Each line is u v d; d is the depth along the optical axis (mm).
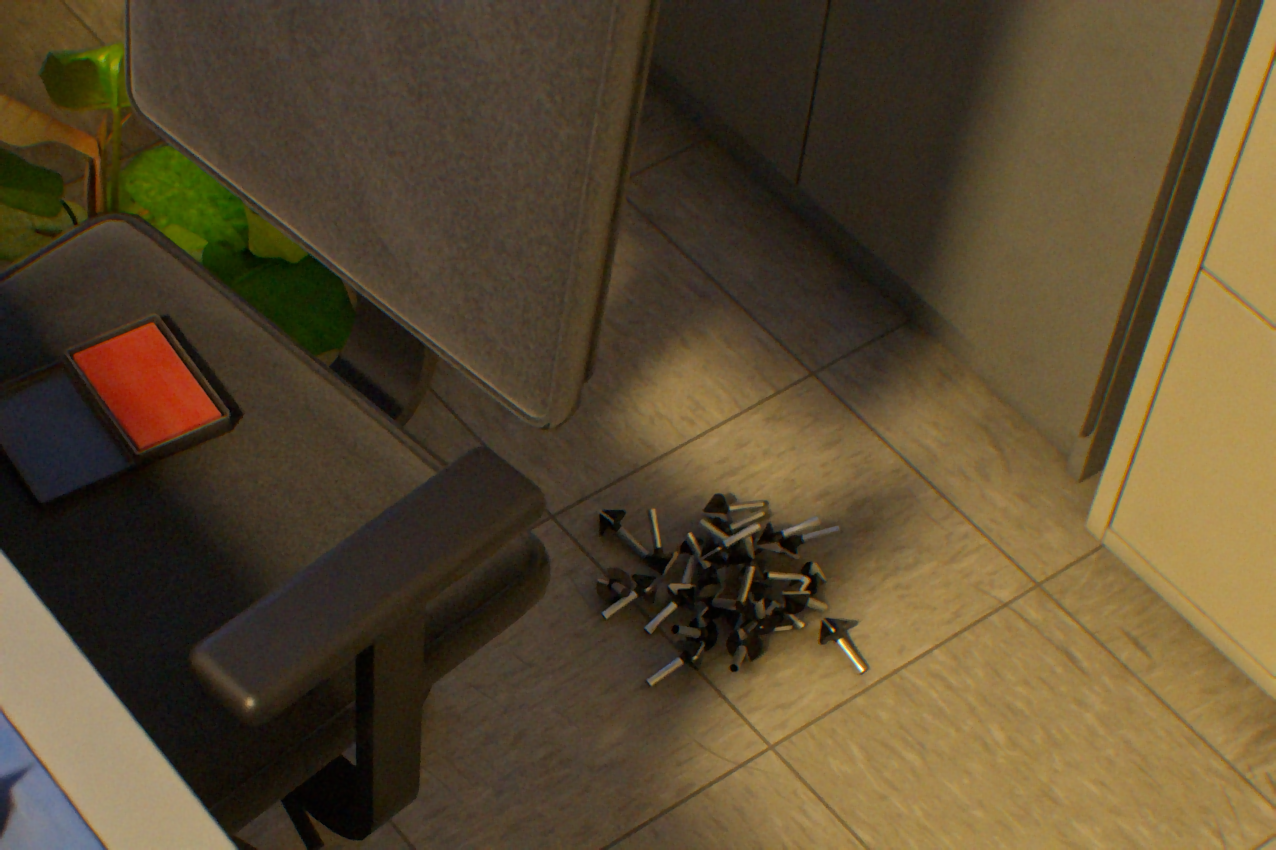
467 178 1603
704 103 2593
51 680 1347
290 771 1673
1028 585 2344
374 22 1599
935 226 2377
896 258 2449
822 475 2415
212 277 1919
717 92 2566
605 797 2204
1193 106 2049
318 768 1696
